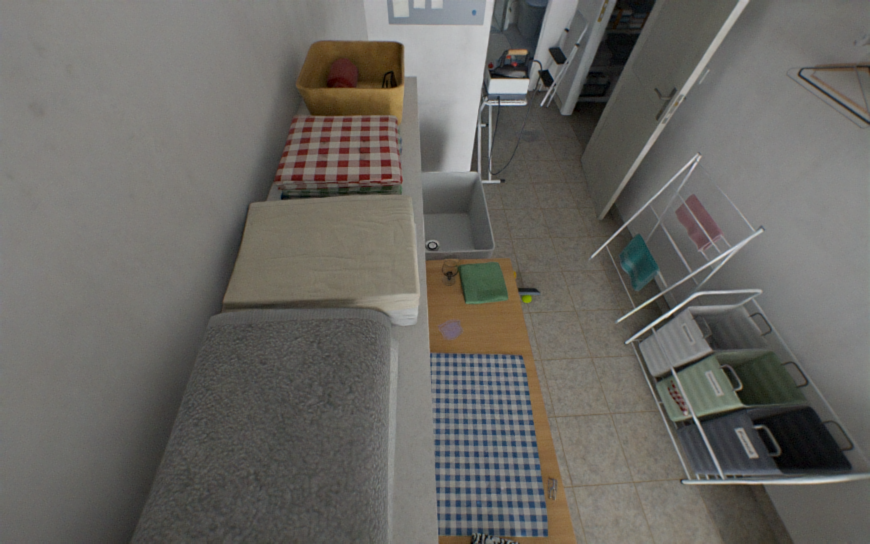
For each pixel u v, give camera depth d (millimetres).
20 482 190
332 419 238
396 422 332
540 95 3970
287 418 236
